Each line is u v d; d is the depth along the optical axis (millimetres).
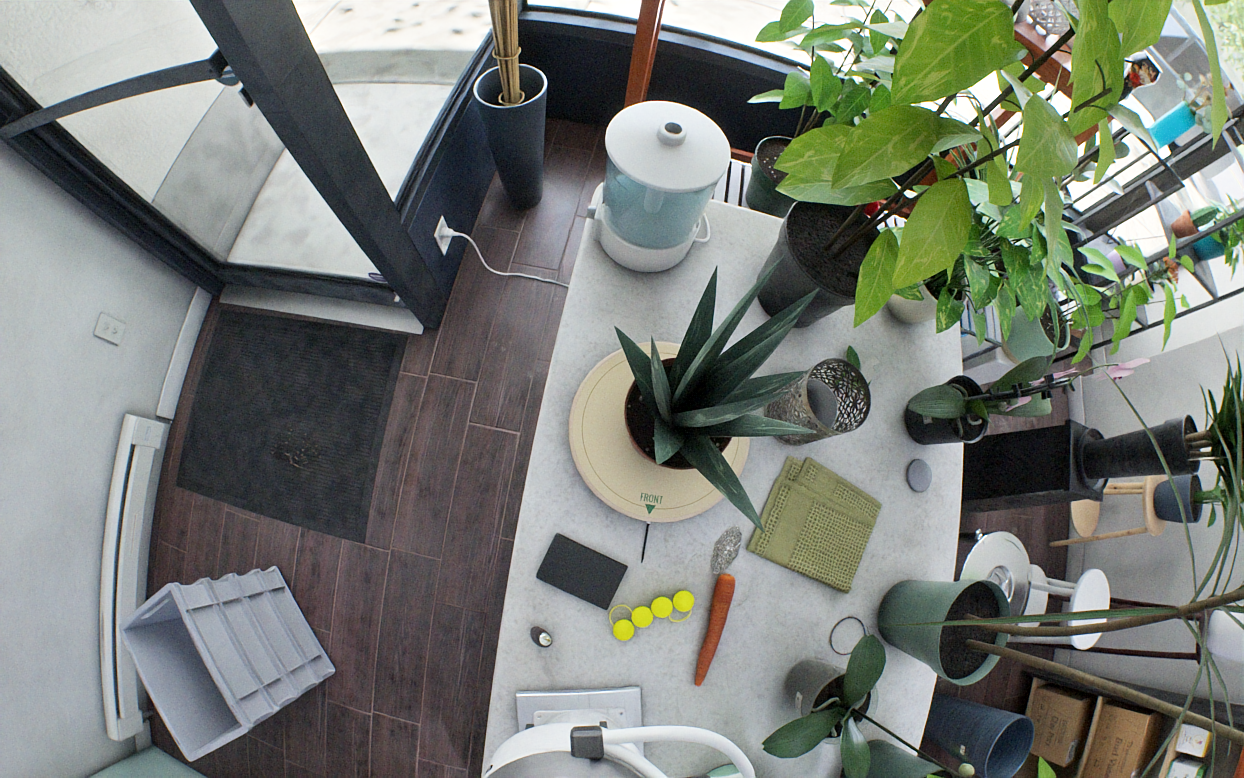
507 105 1065
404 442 1307
